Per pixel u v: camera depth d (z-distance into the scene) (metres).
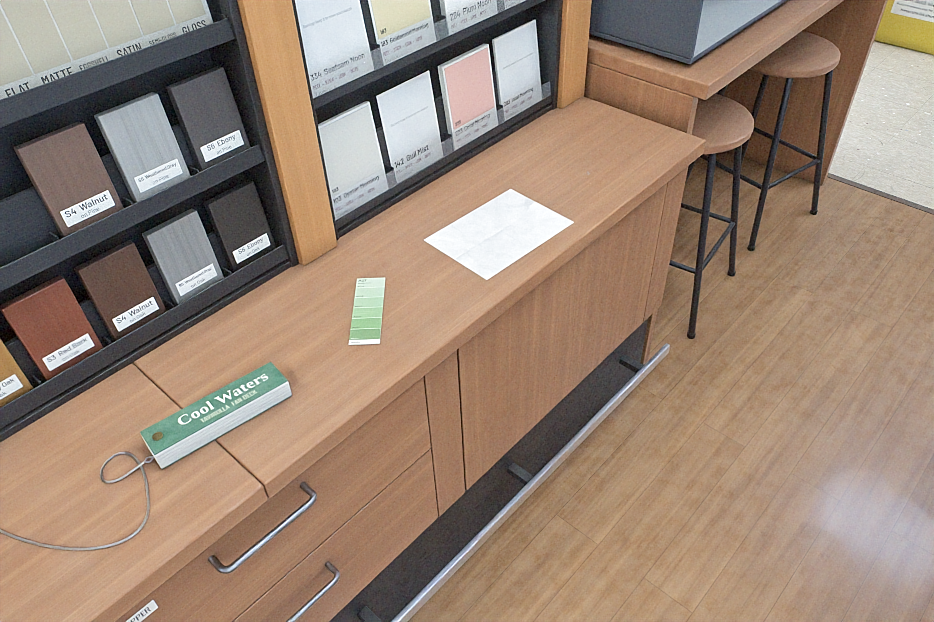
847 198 2.824
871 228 2.682
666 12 1.611
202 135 1.122
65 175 0.998
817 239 2.643
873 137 3.147
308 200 1.284
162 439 1.021
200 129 1.116
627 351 2.049
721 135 1.983
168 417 1.050
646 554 1.769
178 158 1.106
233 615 1.138
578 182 1.527
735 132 1.992
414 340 1.200
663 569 1.740
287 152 1.203
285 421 1.084
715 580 1.716
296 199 1.262
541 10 1.630
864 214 2.745
